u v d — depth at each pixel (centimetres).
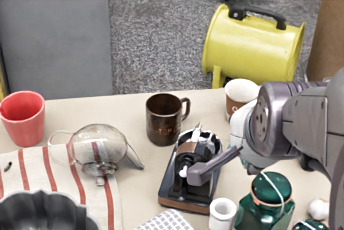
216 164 52.0
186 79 255.6
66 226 95.7
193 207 100.0
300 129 34.3
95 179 108.2
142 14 302.5
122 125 121.2
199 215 101.8
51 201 92.9
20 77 208.1
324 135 26.8
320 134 27.6
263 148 41.5
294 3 319.5
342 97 25.0
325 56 232.5
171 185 100.9
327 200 104.9
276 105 39.0
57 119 122.2
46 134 118.2
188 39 282.9
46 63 205.4
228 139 118.4
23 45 197.8
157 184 107.7
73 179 108.0
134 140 117.5
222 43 224.1
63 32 196.6
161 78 255.7
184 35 285.9
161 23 295.1
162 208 103.0
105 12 193.3
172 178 104.1
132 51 273.0
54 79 211.4
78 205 90.1
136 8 307.8
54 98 218.2
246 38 221.0
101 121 122.0
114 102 127.4
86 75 212.4
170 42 280.2
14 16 188.3
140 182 108.0
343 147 21.6
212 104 127.6
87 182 107.5
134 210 102.4
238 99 124.1
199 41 281.7
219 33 224.5
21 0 184.2
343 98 24.8
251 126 47.8
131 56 269.5
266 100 40.4
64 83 213.6
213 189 102.1
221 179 109.1
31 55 201.6
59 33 196.7
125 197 104.9
